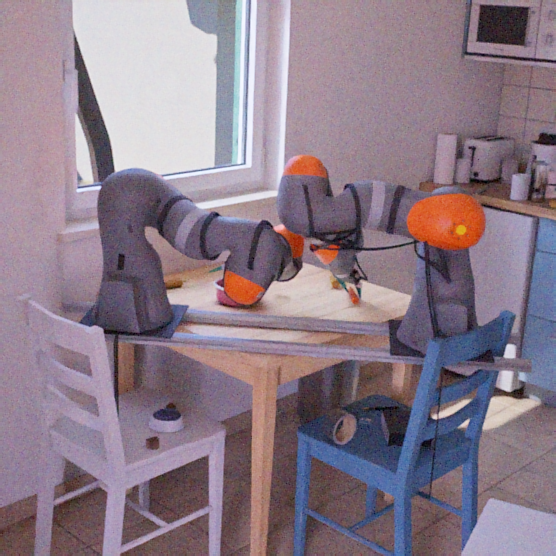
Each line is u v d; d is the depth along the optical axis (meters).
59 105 2.870
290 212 2.510
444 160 4.273
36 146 2.847
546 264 3.992
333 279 3.249
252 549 2.869
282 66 3.550
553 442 3.850
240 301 2.538
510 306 4.125
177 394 3.537
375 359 2.627
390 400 3.079
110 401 2.501
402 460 2.591
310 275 3.383
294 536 2.964
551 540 1.572
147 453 2.673
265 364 2.594
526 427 3.973
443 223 2.483
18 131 2.791
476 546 1.547
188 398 3.585
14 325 2.947
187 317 2.875
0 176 2.785
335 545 3.079
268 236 2.486
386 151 4.092
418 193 2.529
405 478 2.596
